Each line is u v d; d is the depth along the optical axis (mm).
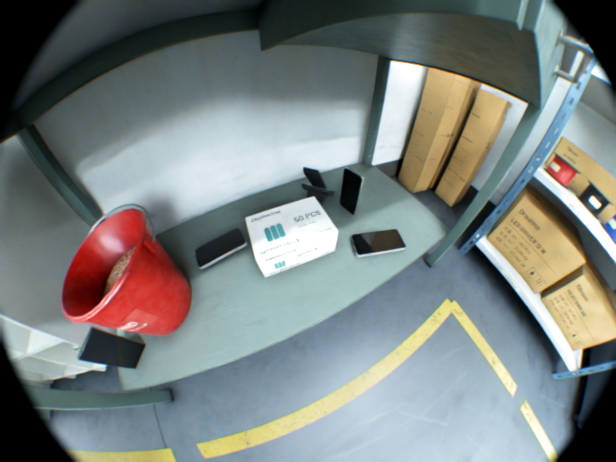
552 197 417
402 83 588
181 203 532
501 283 562
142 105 270
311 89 482
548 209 350
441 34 85
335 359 451
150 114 298
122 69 179
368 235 499
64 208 228
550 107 280
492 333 433
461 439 228
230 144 495
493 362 363
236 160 545
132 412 243
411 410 328
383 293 584
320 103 534
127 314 189
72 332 165
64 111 131
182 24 169
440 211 859
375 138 685
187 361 283
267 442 283
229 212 580
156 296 250
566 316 250
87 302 180
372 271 445
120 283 167
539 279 371
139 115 281
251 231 417
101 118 215
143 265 220
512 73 89
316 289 415
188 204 551
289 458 255
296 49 363
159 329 277
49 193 173
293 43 253
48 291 136
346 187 529
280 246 391
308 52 382
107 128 241
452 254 679
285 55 366
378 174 736
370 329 506
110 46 111
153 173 407
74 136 184
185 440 241
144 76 226
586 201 185
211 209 621
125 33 108
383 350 460
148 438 206
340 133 667
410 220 562
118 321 178
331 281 429
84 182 266
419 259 668
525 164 507
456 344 438
